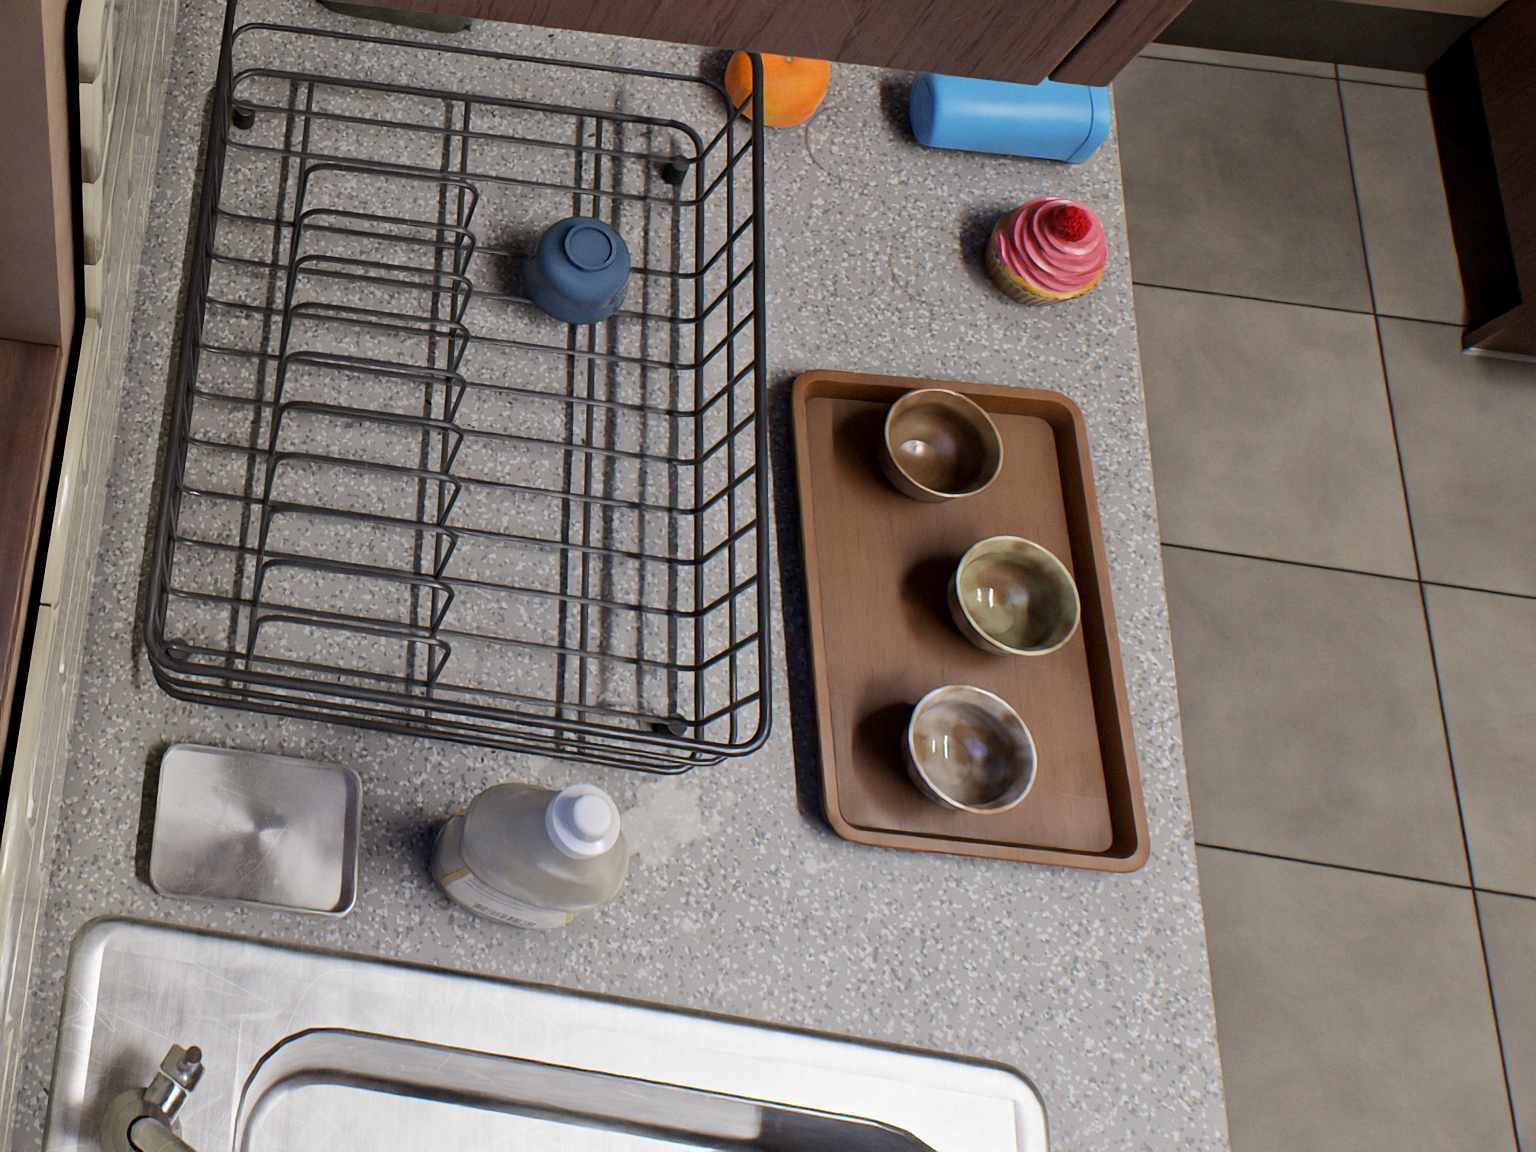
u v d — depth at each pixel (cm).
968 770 106.5
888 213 122.6
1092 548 111.0
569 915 98.8
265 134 124.7
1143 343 214.6
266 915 103.9
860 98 126.3
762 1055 101.0
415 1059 105.6
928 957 103.5
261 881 104.3
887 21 58.1
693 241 121.6
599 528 113.4
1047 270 116.2
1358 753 195.6
